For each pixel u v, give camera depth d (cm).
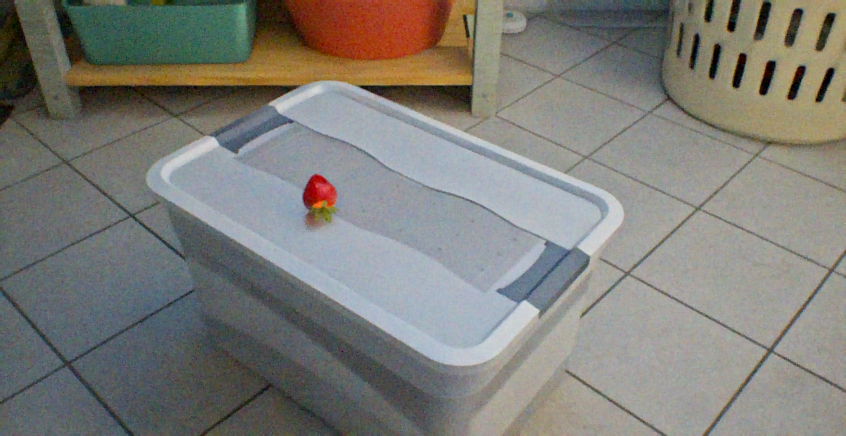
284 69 138.1
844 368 95.5
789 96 136.4
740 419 89.4
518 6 180.5
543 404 90.7
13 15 156.5
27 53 156.4
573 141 136.0
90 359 95.6
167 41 135.5
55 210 118.9
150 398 91.0
